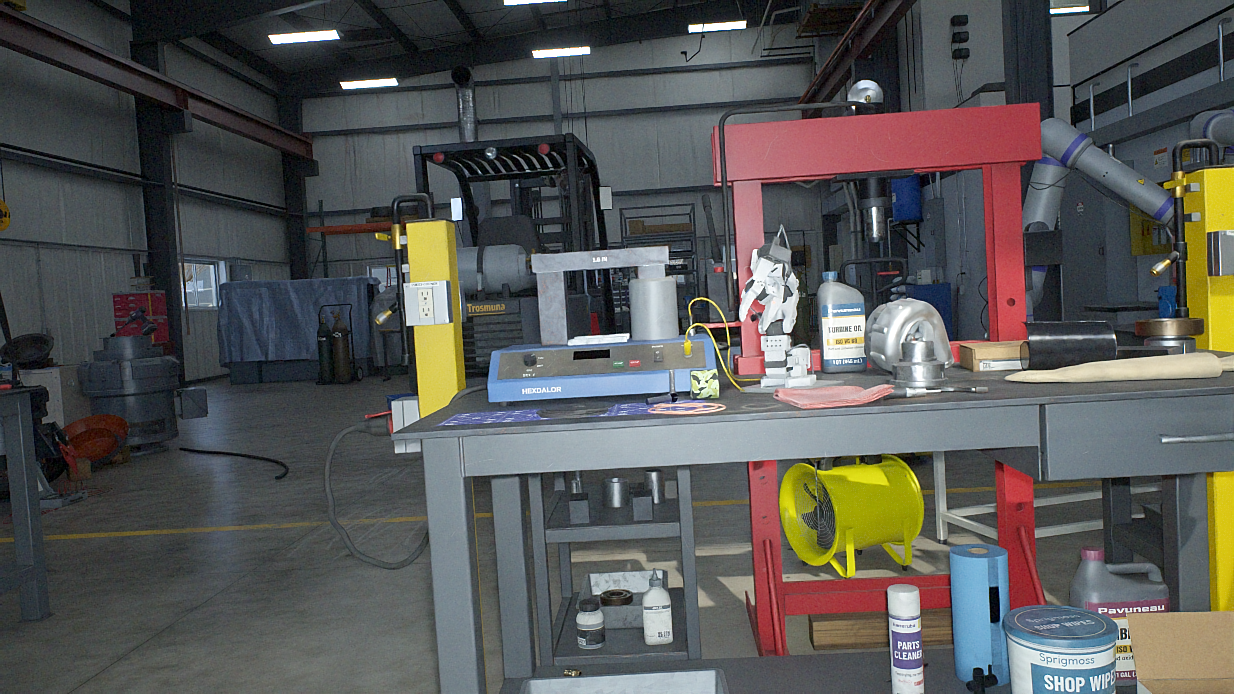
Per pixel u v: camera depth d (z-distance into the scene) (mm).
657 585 2538
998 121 2714
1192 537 2185
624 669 2286
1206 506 2180
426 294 2292
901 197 14430
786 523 3716
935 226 13531
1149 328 2046
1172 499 2201
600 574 2995
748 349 2817
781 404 1682
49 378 8054
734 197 2795
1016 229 2762
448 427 1653
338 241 22888
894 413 1616
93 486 6691
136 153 16324
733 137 2751
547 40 21967
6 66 13195
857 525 3474
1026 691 1800
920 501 3564
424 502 5413
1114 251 8118
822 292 2191
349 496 5732
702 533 4325
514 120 22403
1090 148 3522
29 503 3610
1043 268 3775
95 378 7978
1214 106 6604
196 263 18273
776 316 1900
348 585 3850
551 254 2088
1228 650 1854
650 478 2693
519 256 6143
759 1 21697
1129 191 3456
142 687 2898
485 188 21896
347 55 22143
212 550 4588
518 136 22578
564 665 2334
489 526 4725
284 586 3894
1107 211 8103
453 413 1867
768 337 1845
